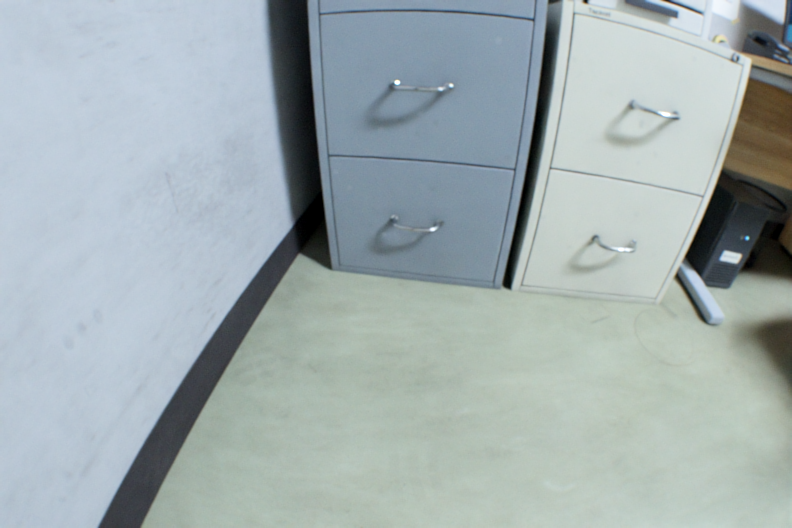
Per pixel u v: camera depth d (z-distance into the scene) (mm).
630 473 492
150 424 467
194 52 481
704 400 587
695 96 530
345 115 720
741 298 855
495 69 610
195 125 532
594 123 627
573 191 725
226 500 471
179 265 544
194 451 537
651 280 813
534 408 632
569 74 583
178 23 423
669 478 465
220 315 682
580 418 603
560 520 445
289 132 895
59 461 278
